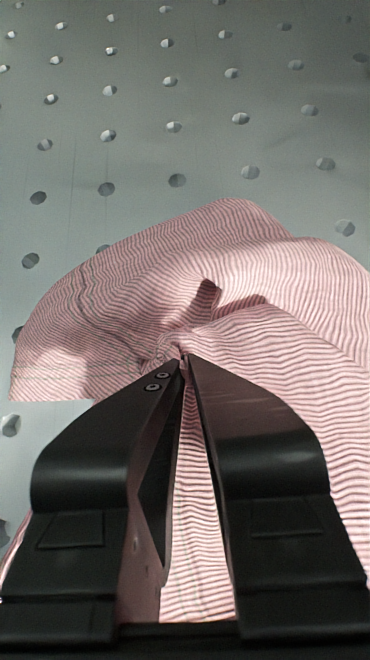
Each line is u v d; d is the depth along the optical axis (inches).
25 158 8.29
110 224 7.30
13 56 9.91
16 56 9.90
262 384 4.20
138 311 4.74
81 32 9.99
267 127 7.84
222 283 4.12
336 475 3.66
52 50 9.81
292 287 4.55
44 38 10.08
